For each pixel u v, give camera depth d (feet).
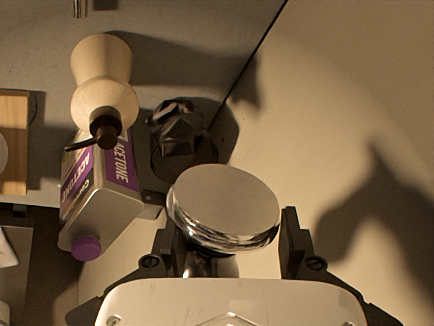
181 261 0.621
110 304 0.442
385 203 0.752
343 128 0.857
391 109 0.703
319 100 0.932
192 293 0.424
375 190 0.777
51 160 1.650
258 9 1.031
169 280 0.446
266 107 1.179
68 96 1.337
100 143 0.968
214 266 0.679
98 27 1.074
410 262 0.695
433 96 0.590
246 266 1.313
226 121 1.444
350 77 0.808
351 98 0.817
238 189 0.603
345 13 0.779
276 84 1.116
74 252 1.374
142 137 1.590
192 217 0.554
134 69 1.257
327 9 0.840
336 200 0.903
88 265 4.187
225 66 1.265
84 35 1.097
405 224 0.703
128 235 2.738
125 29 1.093
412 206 0.682
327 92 0.897
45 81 1.254
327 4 0.835
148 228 2.326
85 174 1.273
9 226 2.613
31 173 1.706
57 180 1.779
